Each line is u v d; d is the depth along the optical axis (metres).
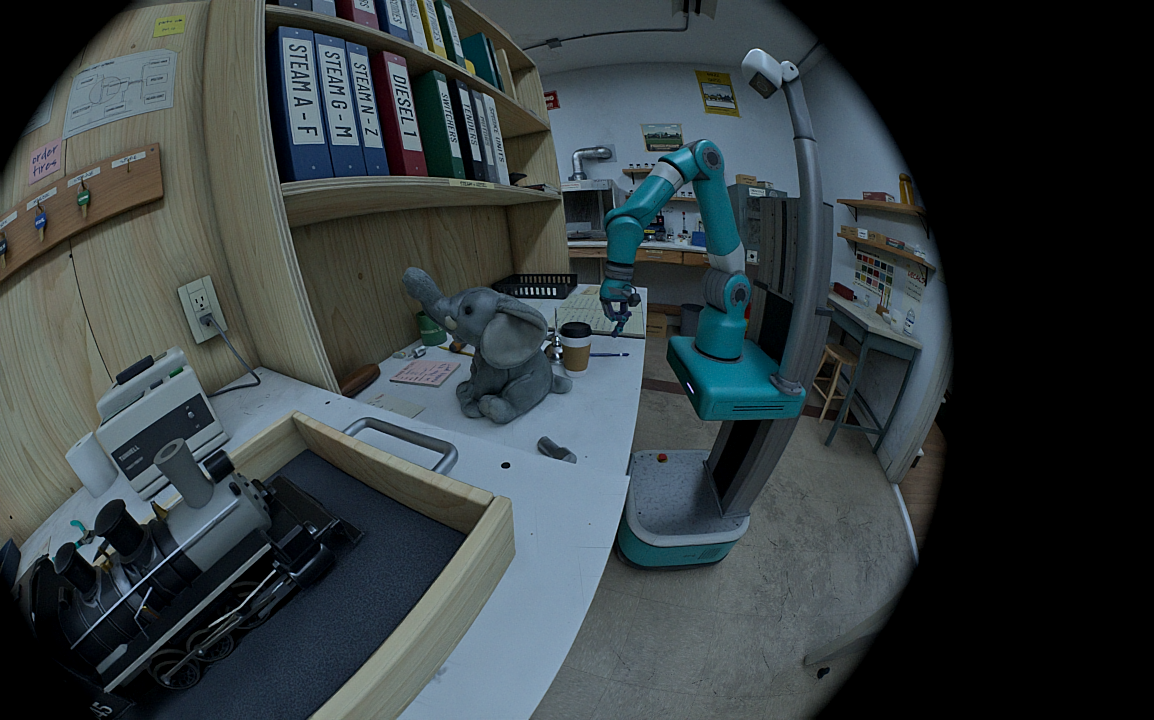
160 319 0.356
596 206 2.289
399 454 0.244
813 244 0.227
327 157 0.318
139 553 0.057
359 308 0.746
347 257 0.685
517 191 0.770
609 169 2.164
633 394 0.495
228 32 0.149
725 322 0.477
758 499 0.790
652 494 0.806
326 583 0.123
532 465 0.208
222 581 0.075
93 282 0.226
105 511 0.051
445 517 0.150
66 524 0.133
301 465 0.215
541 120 0.887
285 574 0.107
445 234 0.979
